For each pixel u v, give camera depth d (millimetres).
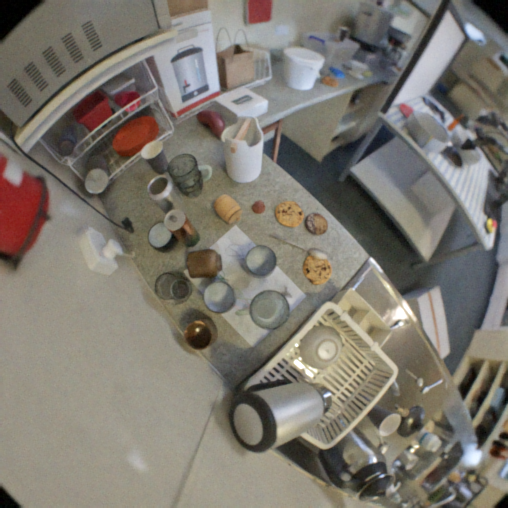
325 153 1618
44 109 159
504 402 563
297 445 428
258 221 598
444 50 387
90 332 212
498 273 1451
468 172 816
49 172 281
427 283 1496
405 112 862
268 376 497
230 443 268
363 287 570
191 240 528
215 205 548
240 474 202
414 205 1400
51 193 287
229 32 571
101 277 338
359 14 535
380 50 945
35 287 151
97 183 478
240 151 465
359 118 1369
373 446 332
